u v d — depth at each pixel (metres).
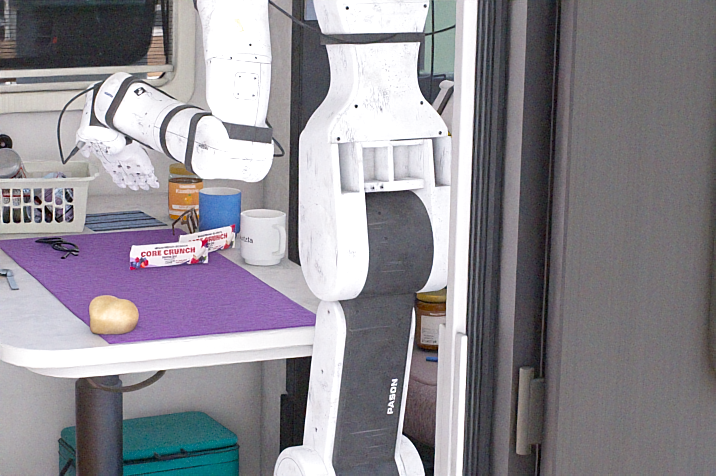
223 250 3.723
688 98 1.973
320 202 2.945
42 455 4.329
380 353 3.038
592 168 1.961
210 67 2.782
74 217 3.826
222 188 3.853
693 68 1.967
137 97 2.977
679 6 1.949
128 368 3.107
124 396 4.378
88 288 3.407
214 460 4.160
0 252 3.664
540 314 2.042
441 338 2.102
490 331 2.067
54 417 4.322
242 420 4.506
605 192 1.970
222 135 2.758
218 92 2.770
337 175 2.895
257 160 2.793
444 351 2.098
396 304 3.015
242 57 2.764
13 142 4.157
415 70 2.953
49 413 4.315
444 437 2.107
